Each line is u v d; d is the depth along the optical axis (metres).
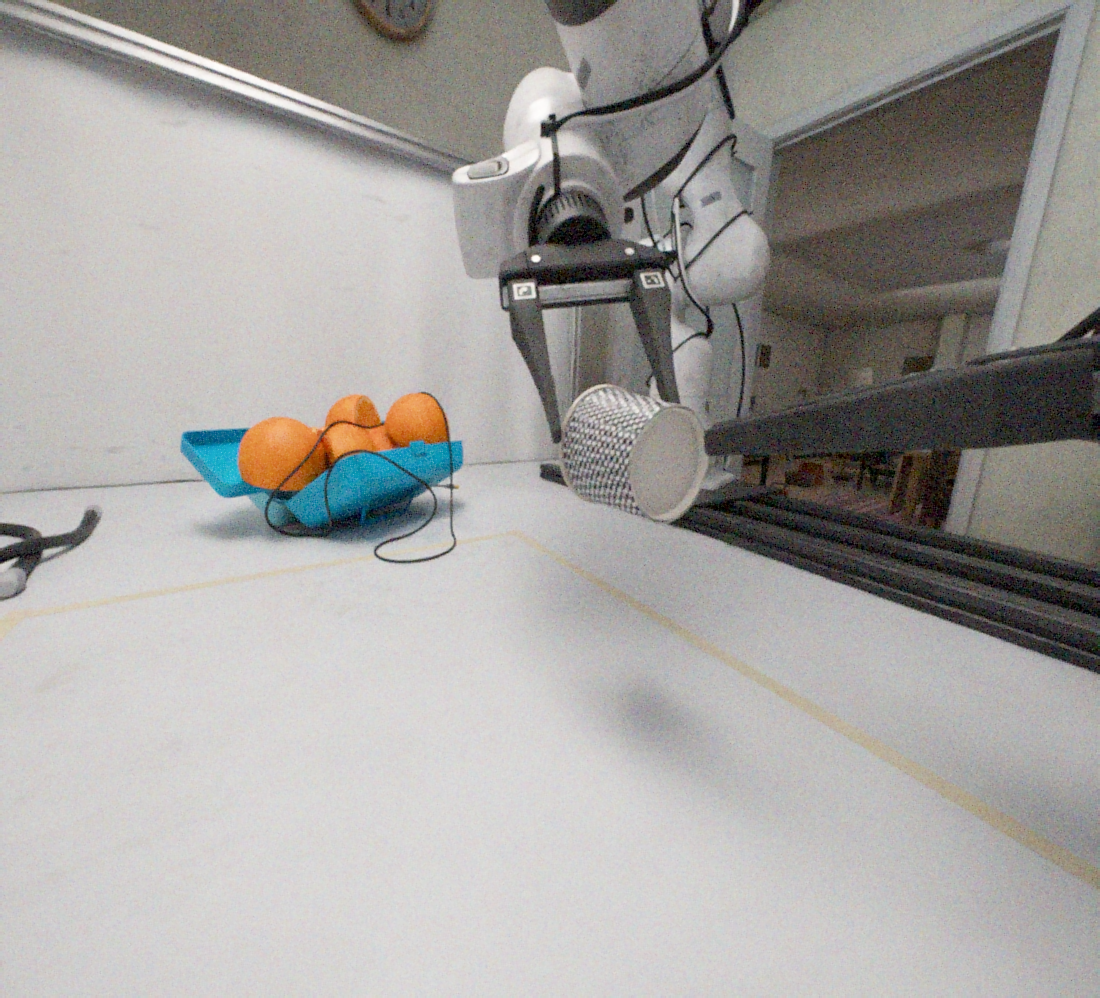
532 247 0.291
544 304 0.299
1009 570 0.464
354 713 0.266
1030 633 0.370
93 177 0.700
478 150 1.713
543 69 0.379
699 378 0.753
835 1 1.713
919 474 3.057
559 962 0.154
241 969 0.148
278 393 0.894
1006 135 2.710
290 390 0.905
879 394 0.151
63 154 0.678
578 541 0.594
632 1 0.277
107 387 0.754
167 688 0.280
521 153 0.307
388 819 0.202
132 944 0.154
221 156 0.784
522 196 0.307
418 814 0.205
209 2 1.207
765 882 0.182
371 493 0.545
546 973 0.151
